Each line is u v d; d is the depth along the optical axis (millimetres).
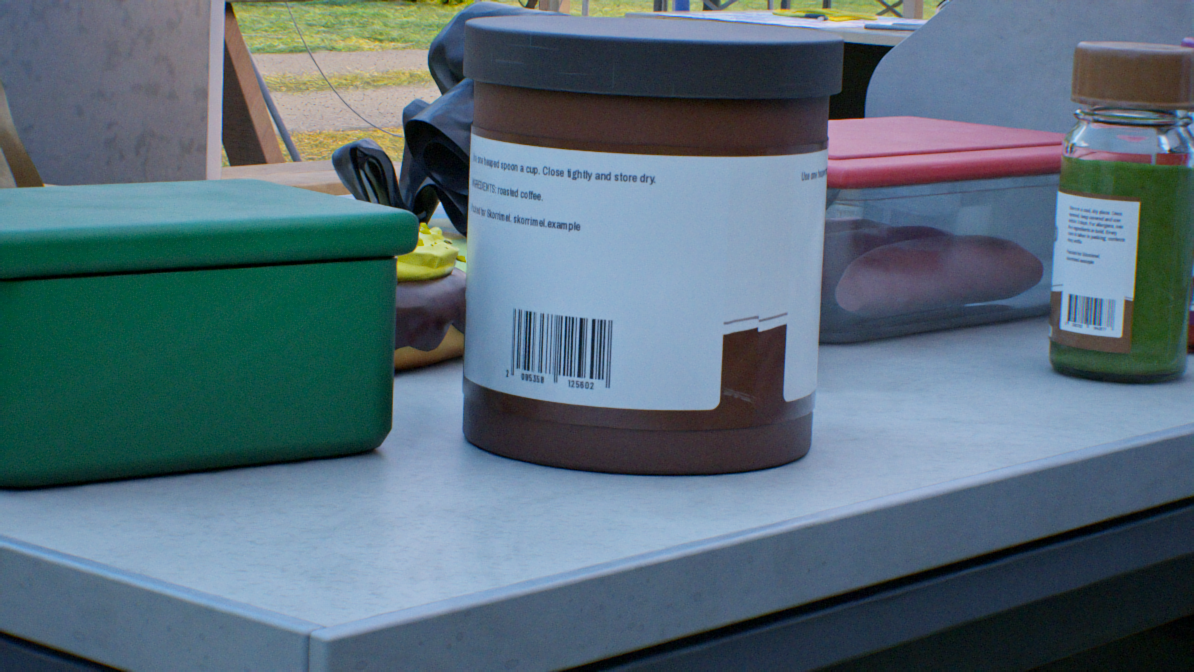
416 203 1170
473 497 698
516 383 739
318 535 652
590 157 721
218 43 2751
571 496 704
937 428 812
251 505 679
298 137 10004
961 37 1205
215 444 710
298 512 674
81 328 682
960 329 993
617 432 729
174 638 596
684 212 721
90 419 687
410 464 733
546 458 736
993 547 751
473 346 755
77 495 682
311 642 570
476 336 753
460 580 617
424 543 649
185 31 2712
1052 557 785
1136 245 888
